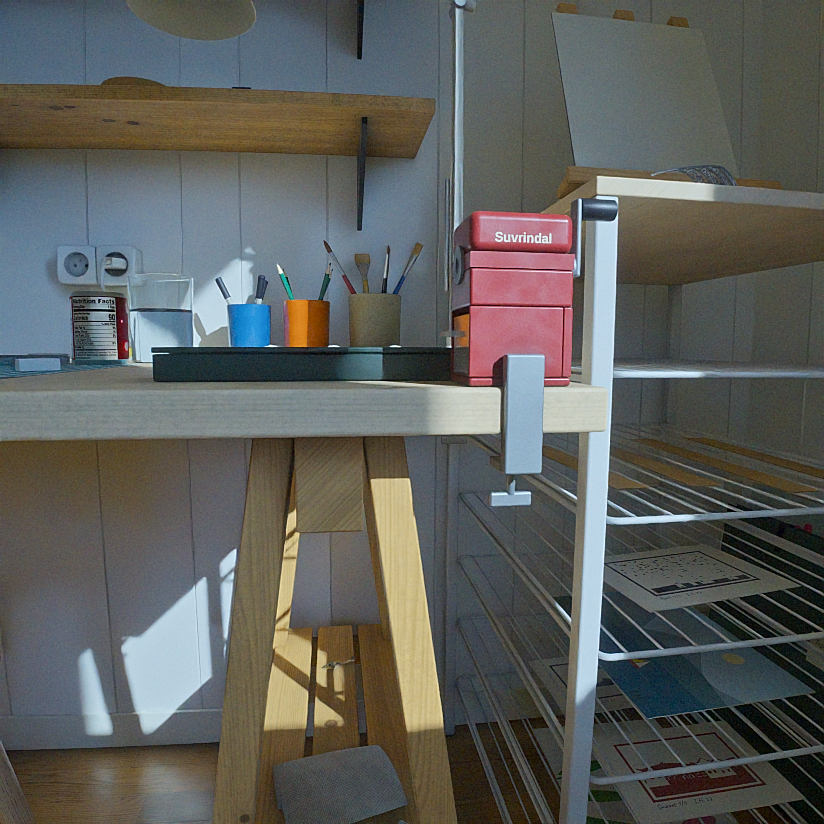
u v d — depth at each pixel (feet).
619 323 3.544
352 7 3.141
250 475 1.230
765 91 3.475
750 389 3.702
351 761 2.054
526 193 3.382
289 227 3.229
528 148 3.354
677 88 2.531
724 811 1.966
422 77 3.232
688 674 2.168
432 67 3.233
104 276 3.000
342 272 2.890
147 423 1.007
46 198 3.043
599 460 1.513
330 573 3.479
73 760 3.261
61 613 3.292
